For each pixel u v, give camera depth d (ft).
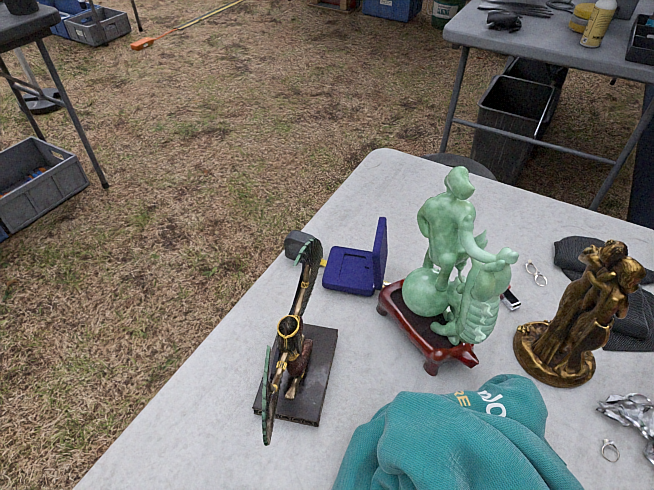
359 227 2.465
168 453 1.616
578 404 1.758
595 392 1.794
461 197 1.408
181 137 7.480
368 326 2.007
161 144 7.354
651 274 2.171
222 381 1.814
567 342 1.723
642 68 3.935
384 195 2.663
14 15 4.722
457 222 1.473
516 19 4.477
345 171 6.868
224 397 1.766
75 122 5.709
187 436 1.658
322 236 2.412
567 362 1.699
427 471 1.173
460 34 4.510
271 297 2.118
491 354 1.911
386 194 2.670
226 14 11.676
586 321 1.601
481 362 1.884
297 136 7.558
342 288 2.091
